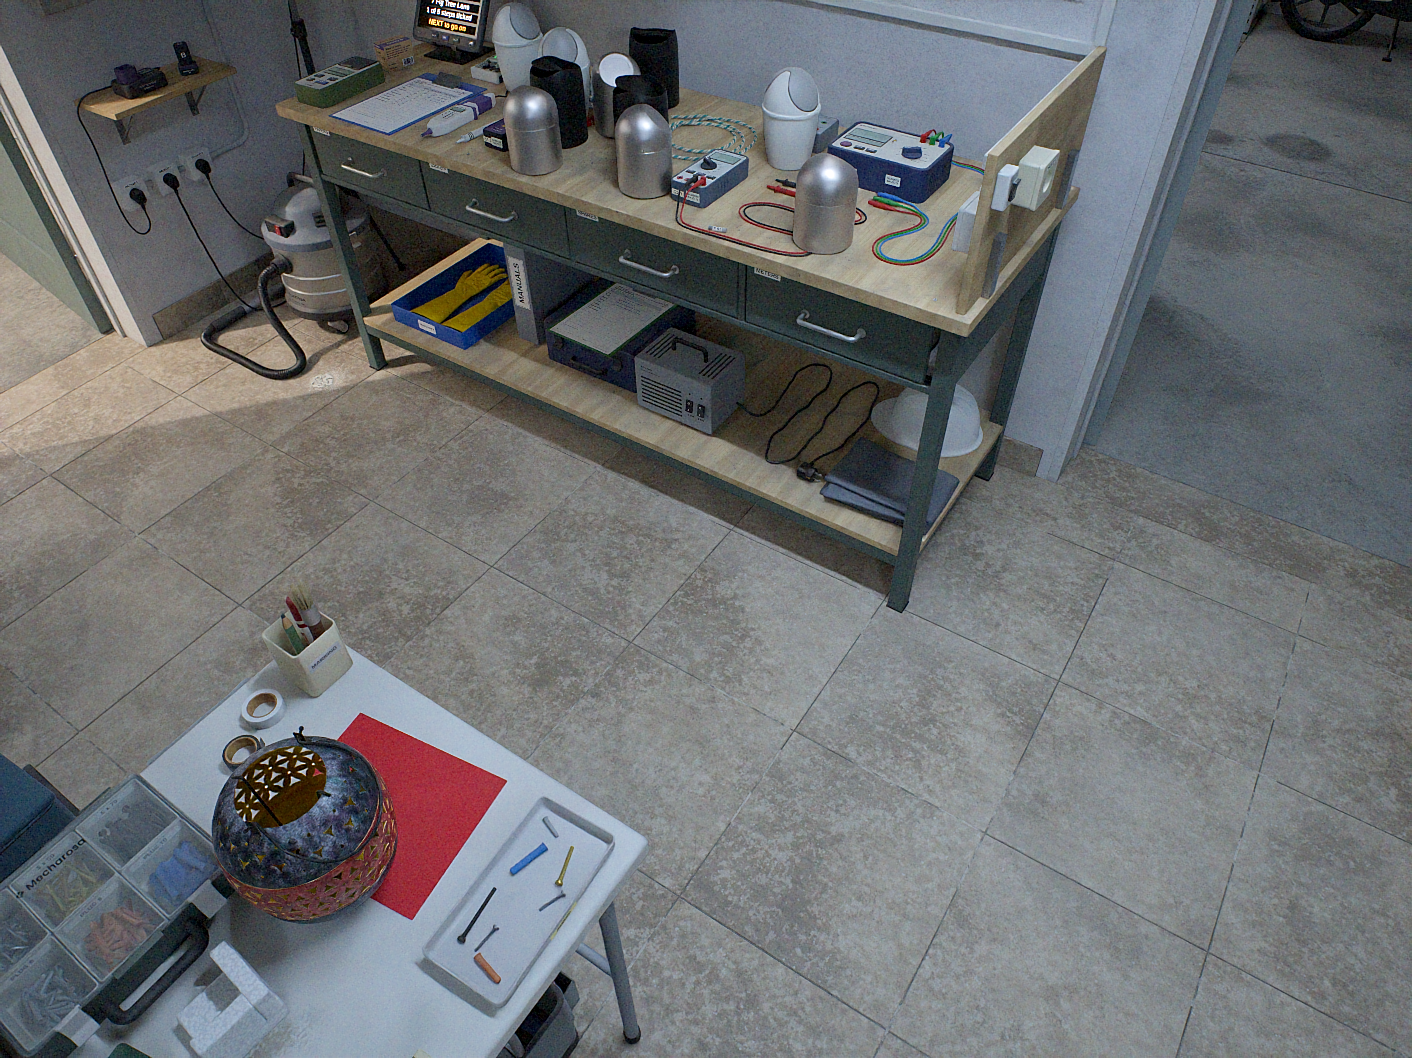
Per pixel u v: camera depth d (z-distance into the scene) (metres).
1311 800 1.960
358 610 2.357
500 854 1.137
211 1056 0.942
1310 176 3.996
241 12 2.988
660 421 2.548
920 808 1.965
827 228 1.823
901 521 2.246
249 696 1.293
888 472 2.354
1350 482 2.644
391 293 3.018
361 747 1.254
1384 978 1.703
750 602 2.362
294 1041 1.001
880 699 2.156
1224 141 4.242
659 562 2.460
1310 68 4.896
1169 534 2.510
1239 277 3.416
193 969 1.054
